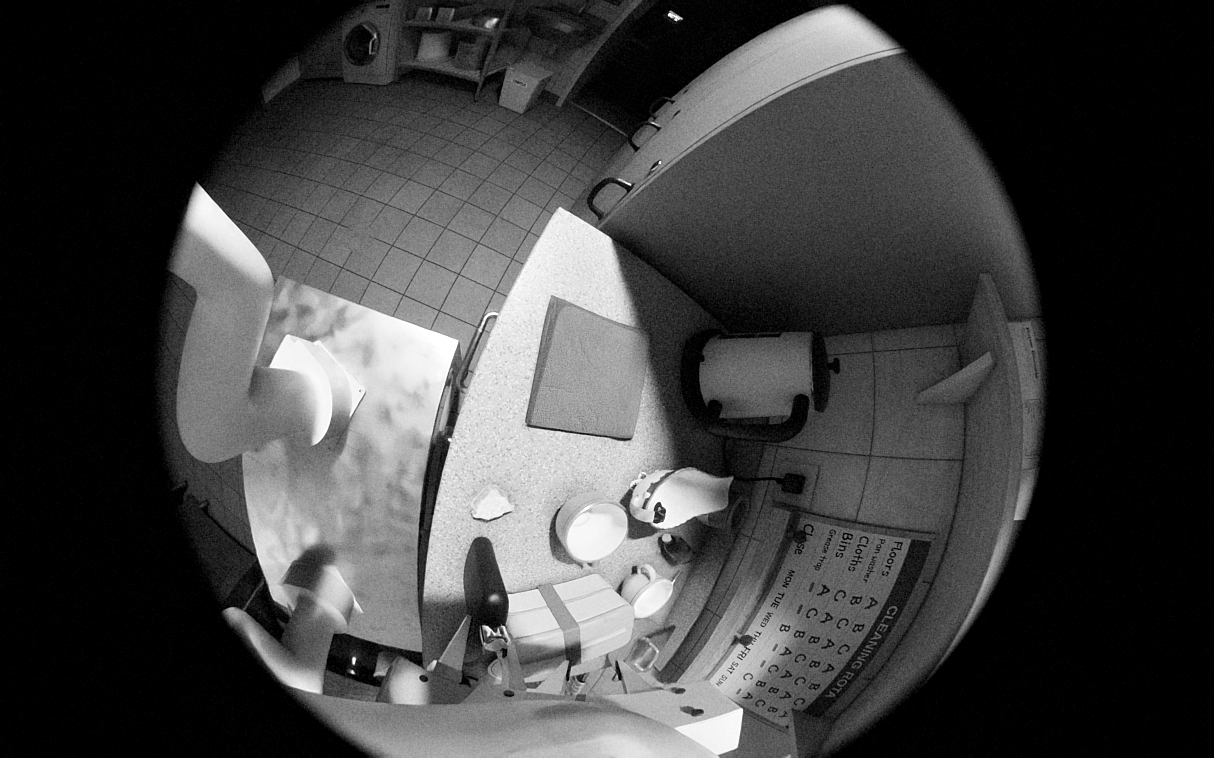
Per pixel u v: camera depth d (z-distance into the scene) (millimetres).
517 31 507
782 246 264
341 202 625
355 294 748
